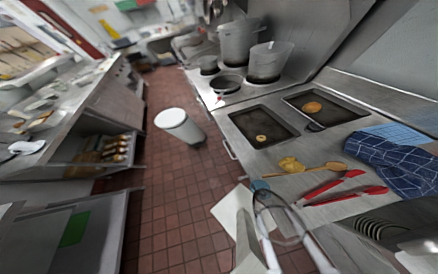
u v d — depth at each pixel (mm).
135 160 1518
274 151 418
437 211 459
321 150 390
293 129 445
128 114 1568
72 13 2389
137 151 1612
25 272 720
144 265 869
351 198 300
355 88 479
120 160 1198
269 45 519
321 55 503
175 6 2815
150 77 3353
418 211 487
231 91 668
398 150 337
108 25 2765
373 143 361
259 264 341
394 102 401
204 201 1070
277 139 445
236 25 638
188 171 1287
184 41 1631
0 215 470
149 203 1145
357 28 415
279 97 599
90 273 721
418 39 325
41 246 811
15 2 1459
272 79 660
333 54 514
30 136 768
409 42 340
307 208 302
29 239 784
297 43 571
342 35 423
